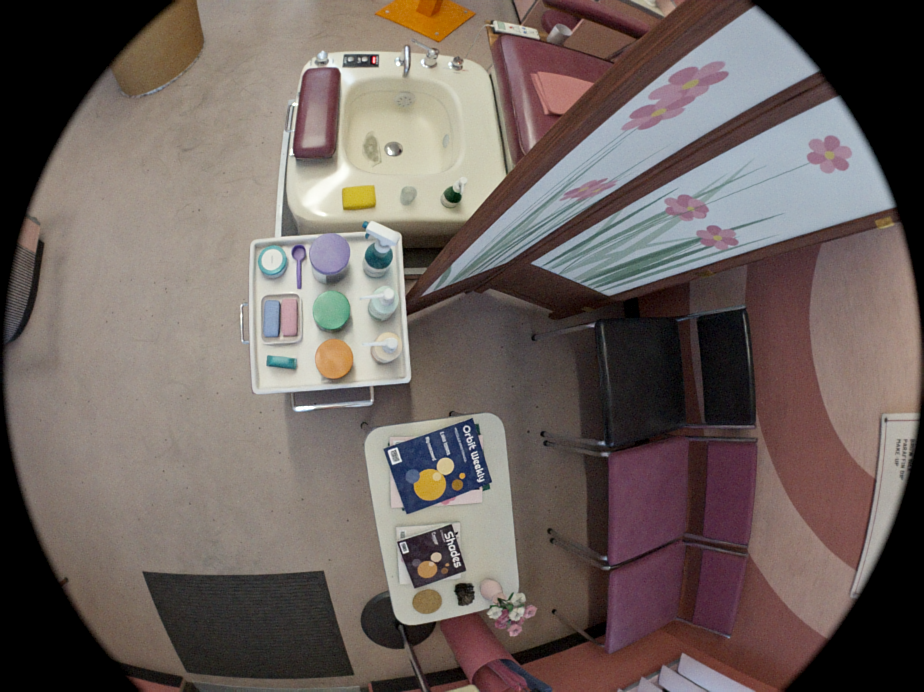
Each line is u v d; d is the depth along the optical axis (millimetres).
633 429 1376
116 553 1198
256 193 1511
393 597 1143
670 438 1463
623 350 1380
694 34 182
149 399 1335
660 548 1476
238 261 1482
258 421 1476
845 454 839
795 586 944
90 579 1111
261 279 939
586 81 1075
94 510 1184
